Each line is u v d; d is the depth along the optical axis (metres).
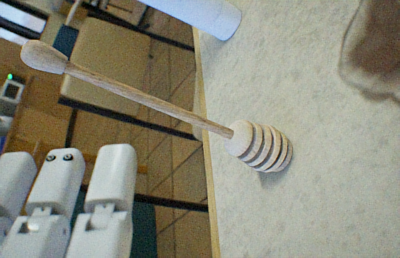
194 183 1.778
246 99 0.300
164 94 2.529
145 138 2.554
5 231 0.100
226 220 0.267
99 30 1.072
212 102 0.347
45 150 1.964
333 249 0.180
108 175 0.111
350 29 0.222
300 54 0.259
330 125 0.212
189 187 1.806
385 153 0.173
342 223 0.181
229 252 0.251
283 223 0.218
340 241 0.178
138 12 4.187
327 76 0.228
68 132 5.101
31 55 0.157
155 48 3.088
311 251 0.192
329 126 0.213
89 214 0.099
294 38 0.271
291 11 0.286
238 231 0.251
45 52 0.160
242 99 0.305
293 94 0.251
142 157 2.482
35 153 1.911
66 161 0.118
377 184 0.171
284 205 0.223
